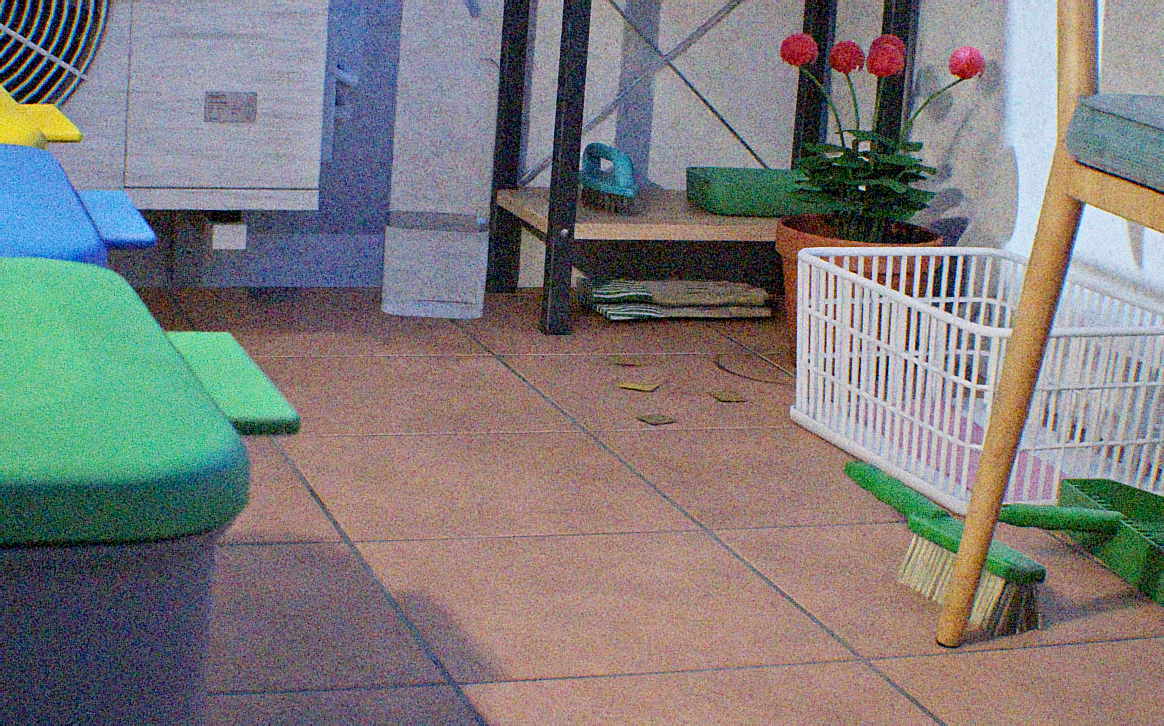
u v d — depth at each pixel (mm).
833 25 3139
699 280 3055
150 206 2558
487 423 2376
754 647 1773
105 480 568
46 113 1261
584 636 1771
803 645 1784
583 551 1980
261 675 1637
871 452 2313
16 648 577
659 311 2931
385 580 1866
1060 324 2439
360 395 2450
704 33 3080
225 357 730
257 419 664
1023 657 1787
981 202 2749
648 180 3105
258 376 709
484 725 1582
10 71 2528
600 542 2009
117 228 935
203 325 2721
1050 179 1628
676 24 3064
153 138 2540
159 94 2530
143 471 574
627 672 1703
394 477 2158
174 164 2555
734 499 2169
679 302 2947
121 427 594
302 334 2712
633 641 1768
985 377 2746
